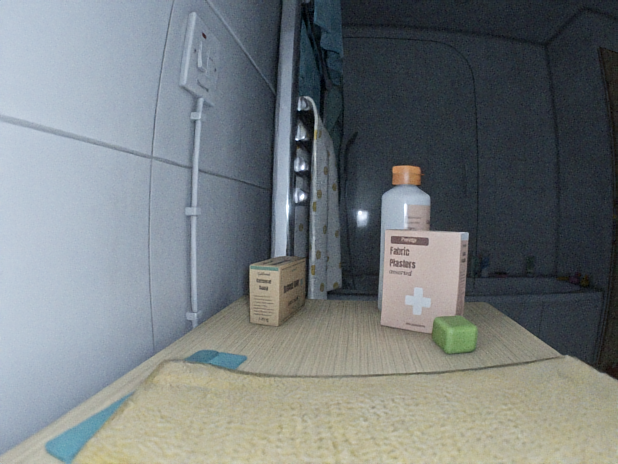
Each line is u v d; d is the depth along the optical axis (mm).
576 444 124
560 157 2412
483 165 2522
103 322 234
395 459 139
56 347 181
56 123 179
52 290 182
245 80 549
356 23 2558
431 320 352
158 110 304
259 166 663
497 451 136
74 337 200
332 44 697
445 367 267
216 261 468
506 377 214
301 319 408
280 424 171
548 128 2456
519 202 2500
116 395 194
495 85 2491
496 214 2521
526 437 143
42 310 172
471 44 2498
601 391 168
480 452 137
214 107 436
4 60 127
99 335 227
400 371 264
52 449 118
